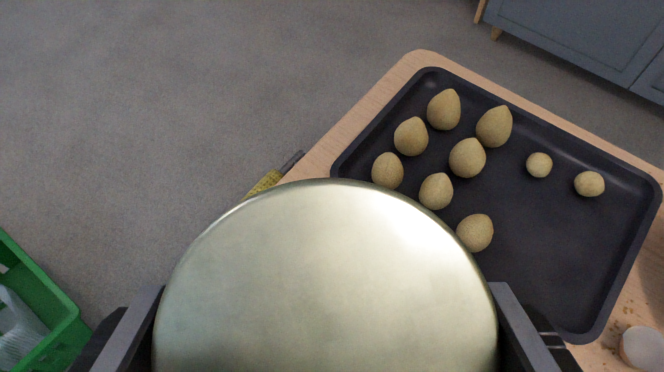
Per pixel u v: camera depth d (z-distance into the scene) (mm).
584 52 1468
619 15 1323
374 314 93
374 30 1745
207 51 1689
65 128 1510
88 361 92
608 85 1603
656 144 1475
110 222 1336
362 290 93
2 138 1490
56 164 1438
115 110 1548
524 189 524
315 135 1494
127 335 93
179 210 1356
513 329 95
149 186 1397
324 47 1699
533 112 583
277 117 1532
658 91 1399
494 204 514
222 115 1537
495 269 476
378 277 94
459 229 470
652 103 1561
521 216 507
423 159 545
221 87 1600
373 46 1701
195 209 1357
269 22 1768
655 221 505
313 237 93
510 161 543
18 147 1471
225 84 1607
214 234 93
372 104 590
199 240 93
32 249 1293
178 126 1514
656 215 509
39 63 1659
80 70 1642
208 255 93
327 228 94
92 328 1182
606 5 1327
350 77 1623
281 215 93
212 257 93
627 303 459
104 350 90
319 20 1774
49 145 1475
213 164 1438
